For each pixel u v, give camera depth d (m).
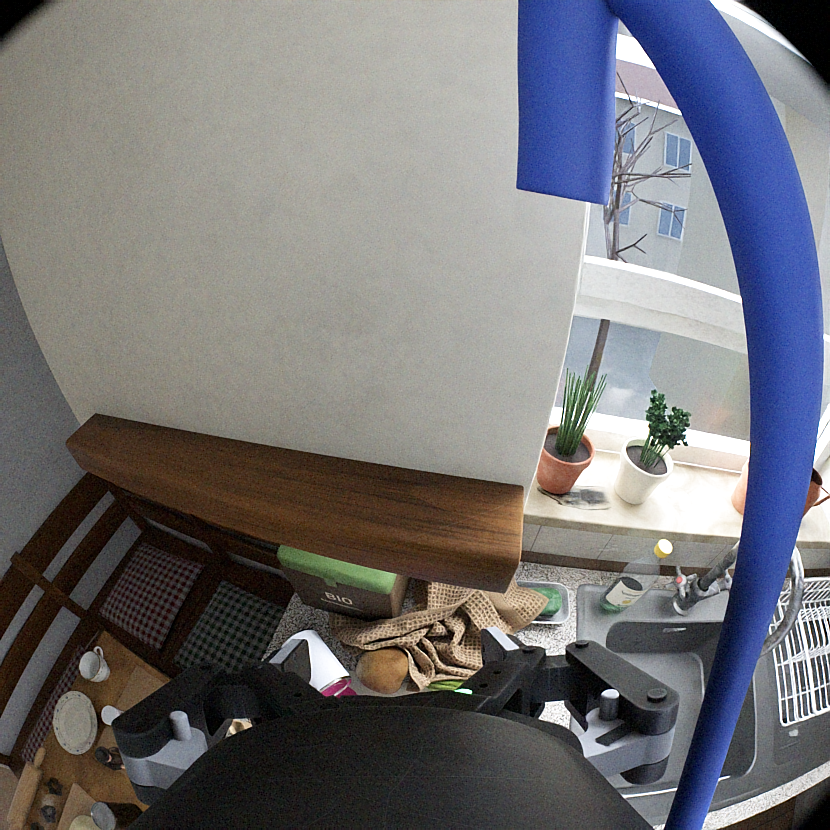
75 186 0.086
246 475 0.142
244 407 0.145
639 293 0.461
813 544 0.404
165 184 0.084
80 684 0.558
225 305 0.112
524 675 0.083
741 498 0.506
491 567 0.110
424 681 0.477
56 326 0.150
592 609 0.575
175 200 0.088
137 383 0.158
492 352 0.099
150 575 1.094
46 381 0.817
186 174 0.081
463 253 0.082
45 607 0.778
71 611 0.890
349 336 0.109
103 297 0.125
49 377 0.826
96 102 0.059
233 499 0.133
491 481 0.132
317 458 0.148
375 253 0.089
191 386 0.146
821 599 0.372
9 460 0.700
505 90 0.051
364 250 0.089
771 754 0.203
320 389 0.126
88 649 0.856
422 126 0.062
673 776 0.353
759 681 0.339
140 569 1.113
